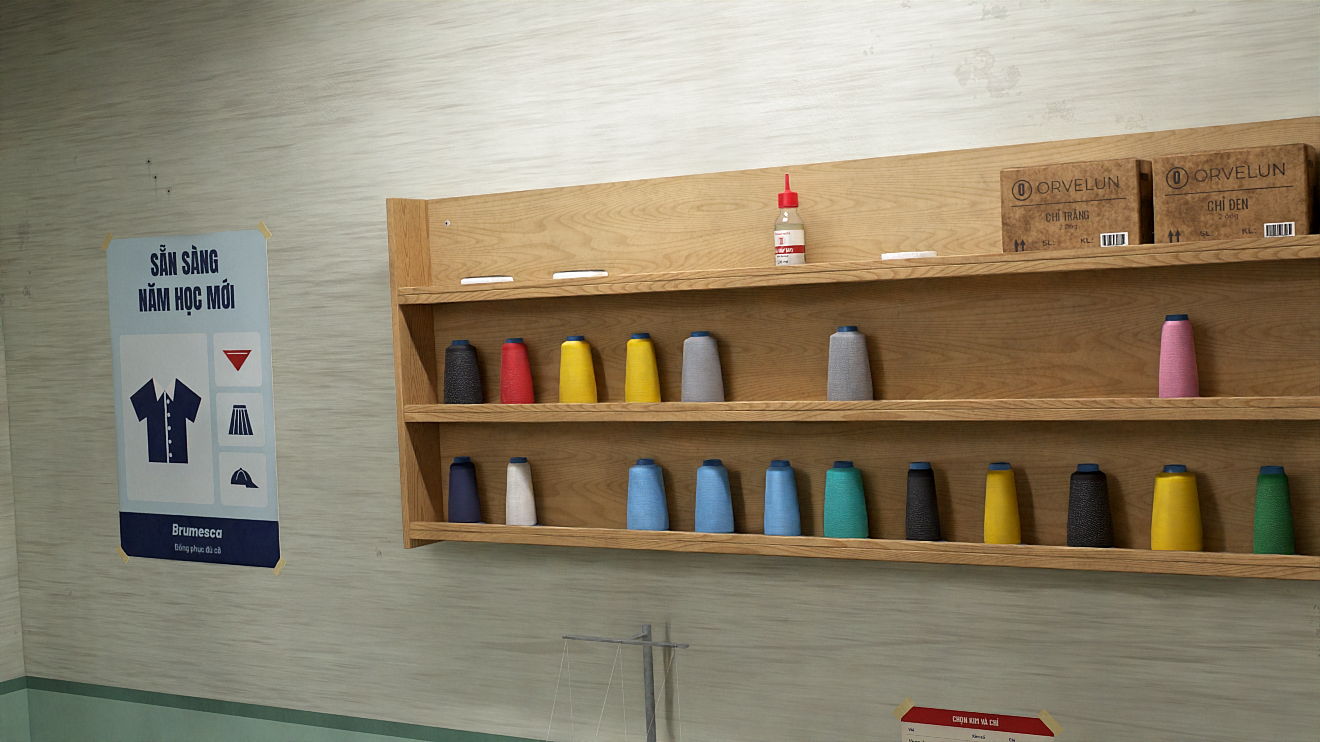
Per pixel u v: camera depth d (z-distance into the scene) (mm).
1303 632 1892
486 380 2483
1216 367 1917
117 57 2881
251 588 2785
